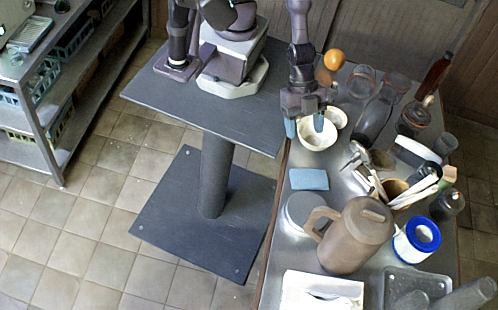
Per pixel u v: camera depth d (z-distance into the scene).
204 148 1.559
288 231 1.012
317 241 0.962
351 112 1.292
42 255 1.763
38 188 1.962
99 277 1.752
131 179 2.078
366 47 2.571
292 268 0.955
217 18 0.556
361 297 0.881
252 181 2.160
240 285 1.831
